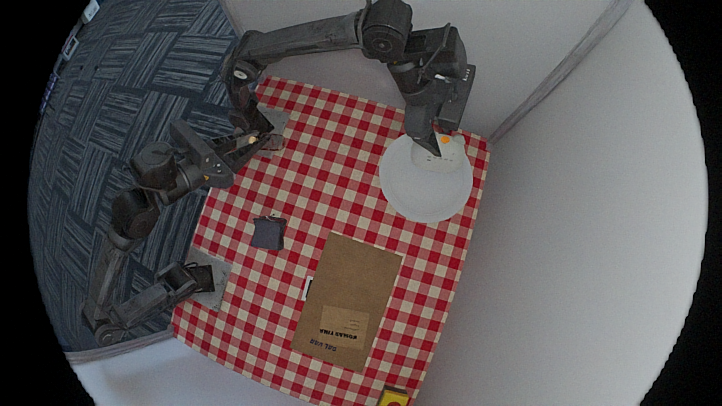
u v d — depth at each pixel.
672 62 0.140
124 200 0.358
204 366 0.664
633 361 0.150
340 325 0.747
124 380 0.386
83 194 1.653
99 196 1.651
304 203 0.819
